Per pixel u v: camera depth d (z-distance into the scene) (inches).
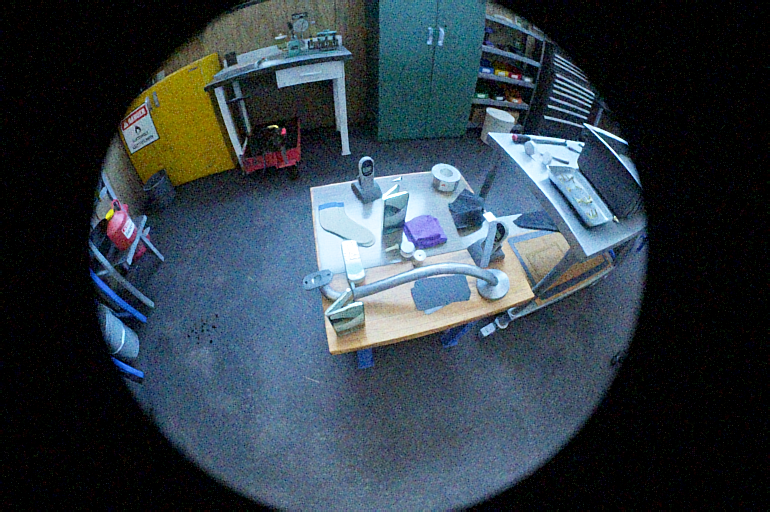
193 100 54.65
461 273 23.15
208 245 60.28
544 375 39.26
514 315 37.05
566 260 24.08
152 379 37.17
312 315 49.40
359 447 34.22
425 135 87.02
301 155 83.17
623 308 44.80
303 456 32.69
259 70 50.71
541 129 89.60
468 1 42.64
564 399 34.89
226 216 66.50
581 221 22.36
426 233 28.59
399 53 59.66
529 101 86.71
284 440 34.34
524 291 25.24
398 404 38.98
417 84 69.47
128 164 58.63
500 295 23.82
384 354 44.67
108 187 32.49
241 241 60.87
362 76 80.01
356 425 36.76
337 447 34.15
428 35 54.83
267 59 59.39
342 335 22.95
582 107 77.07
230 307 49.96
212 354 43.30
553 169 26.47
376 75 67.48
